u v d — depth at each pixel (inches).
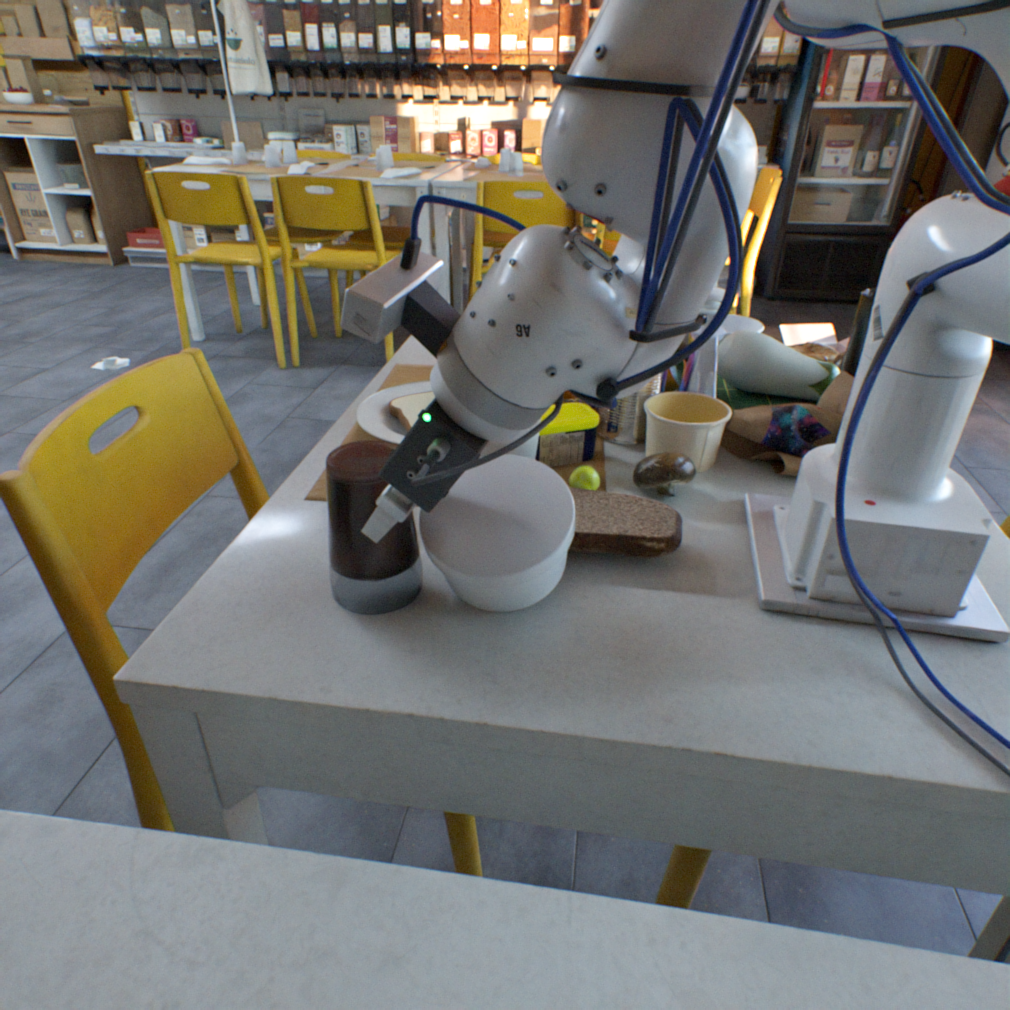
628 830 19.79
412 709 18.60
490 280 15.60
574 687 19.34
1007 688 19.57
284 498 27.84
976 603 21.99
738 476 29.83
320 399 112.52
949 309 18.34
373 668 19.87
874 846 18.61
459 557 20.27
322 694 19.02
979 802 17.01
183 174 108.50
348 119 177.88
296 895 14.40
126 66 164.05
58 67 183.61
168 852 15.18
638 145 13.65
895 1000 12.96
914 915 43.99
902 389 20.01
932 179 168.49
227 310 154.19
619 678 19.65
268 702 19.02
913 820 17.92
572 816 19.85
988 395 116.69
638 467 27.96
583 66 13.81
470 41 153.20
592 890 44.88
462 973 13.19
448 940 13.68
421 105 173.88
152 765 21.40
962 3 12.13
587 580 23.48
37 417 105.11
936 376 19.55
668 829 19.51
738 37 10.60
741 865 46.46
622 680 19.58
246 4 147.48
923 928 43.34
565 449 30.05
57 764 52.71
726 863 46.55
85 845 15.31
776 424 29.25
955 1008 12.88
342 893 14.44
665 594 22.89
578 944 13.65
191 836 15.51
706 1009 12.76
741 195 15.12
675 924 13.99
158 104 182.93
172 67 163.64
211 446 41.16
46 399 110.89
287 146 130.88
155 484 36.91
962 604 21.63
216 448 41.52
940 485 21.62
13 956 13.45
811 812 18.33
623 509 24.98
